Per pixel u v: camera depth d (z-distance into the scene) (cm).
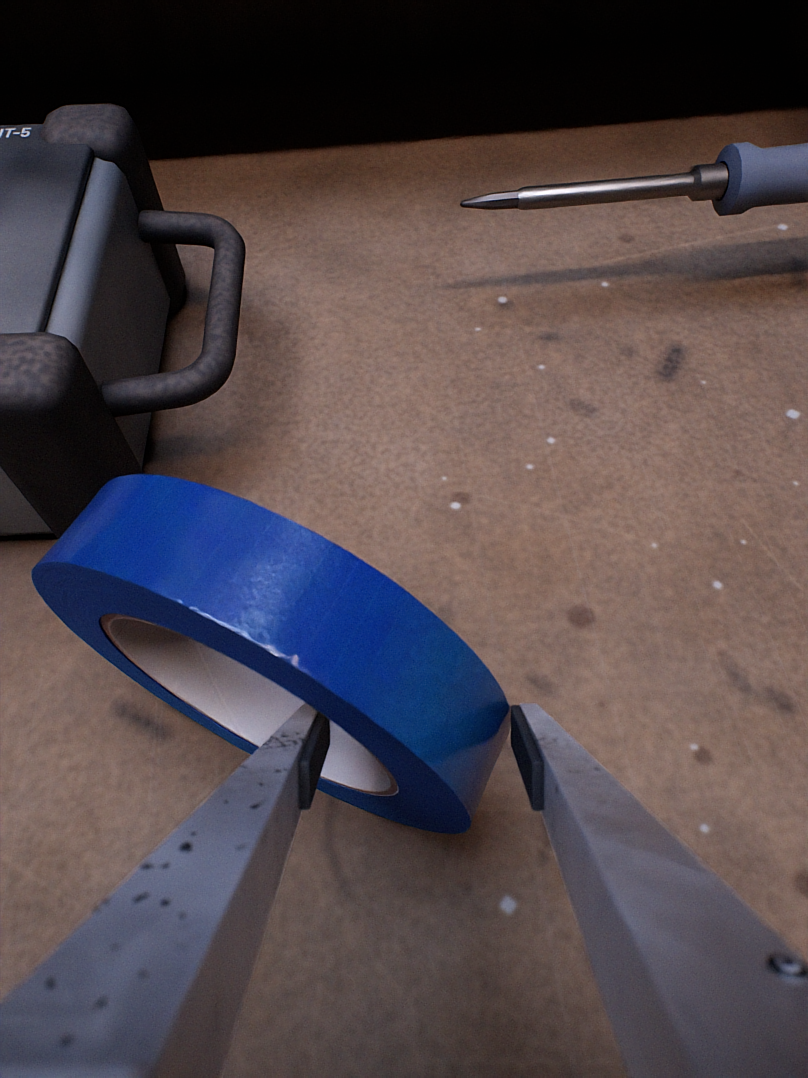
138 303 28.5
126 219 27.7
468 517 27.9
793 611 25.5
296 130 41.4
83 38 42.8
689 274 34.4
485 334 32.8
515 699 24.2
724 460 28.9
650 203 37.2
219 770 23.3
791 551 26.7
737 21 45.1
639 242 35.7
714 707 23.9
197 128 41.7
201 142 41.0
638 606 25.8
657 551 26.9
